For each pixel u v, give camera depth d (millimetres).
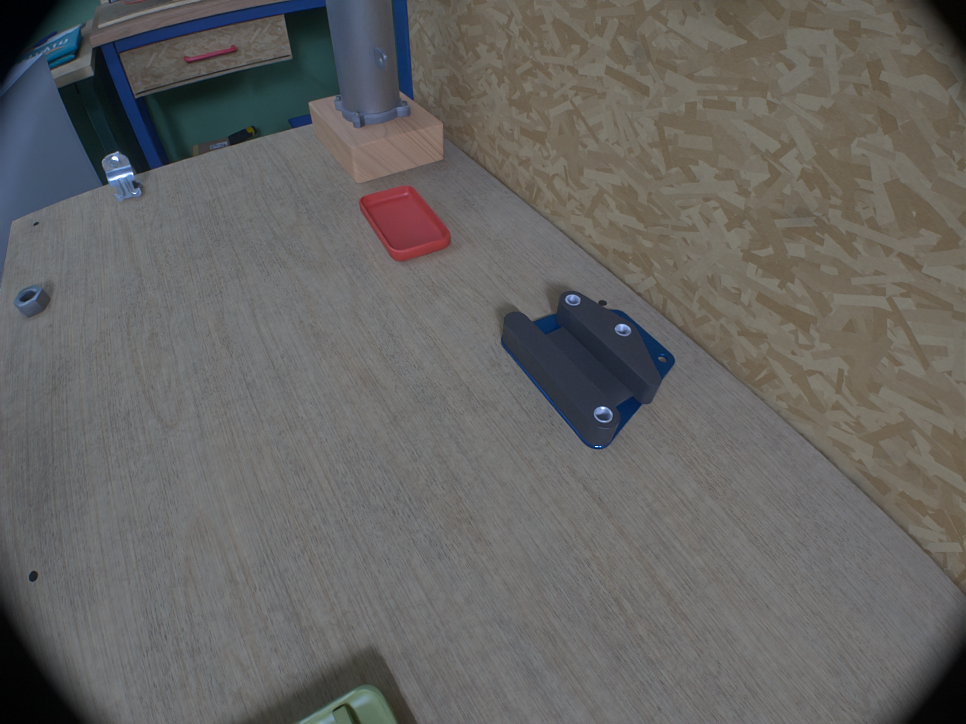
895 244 273
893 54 229
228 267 496
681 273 438
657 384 375
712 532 329
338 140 601
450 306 468
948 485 293
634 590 302
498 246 532
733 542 324
